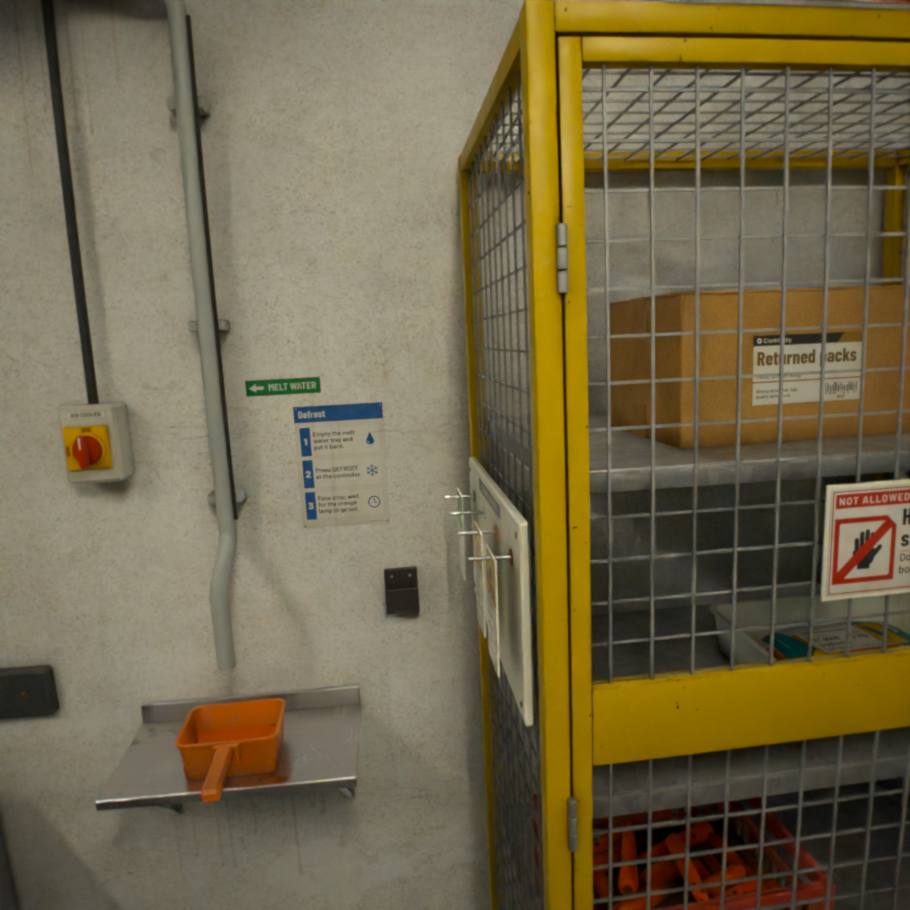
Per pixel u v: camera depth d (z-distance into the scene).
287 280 1.262
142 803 1.130
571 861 0.829
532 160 0.677
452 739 1.449
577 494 0.740
